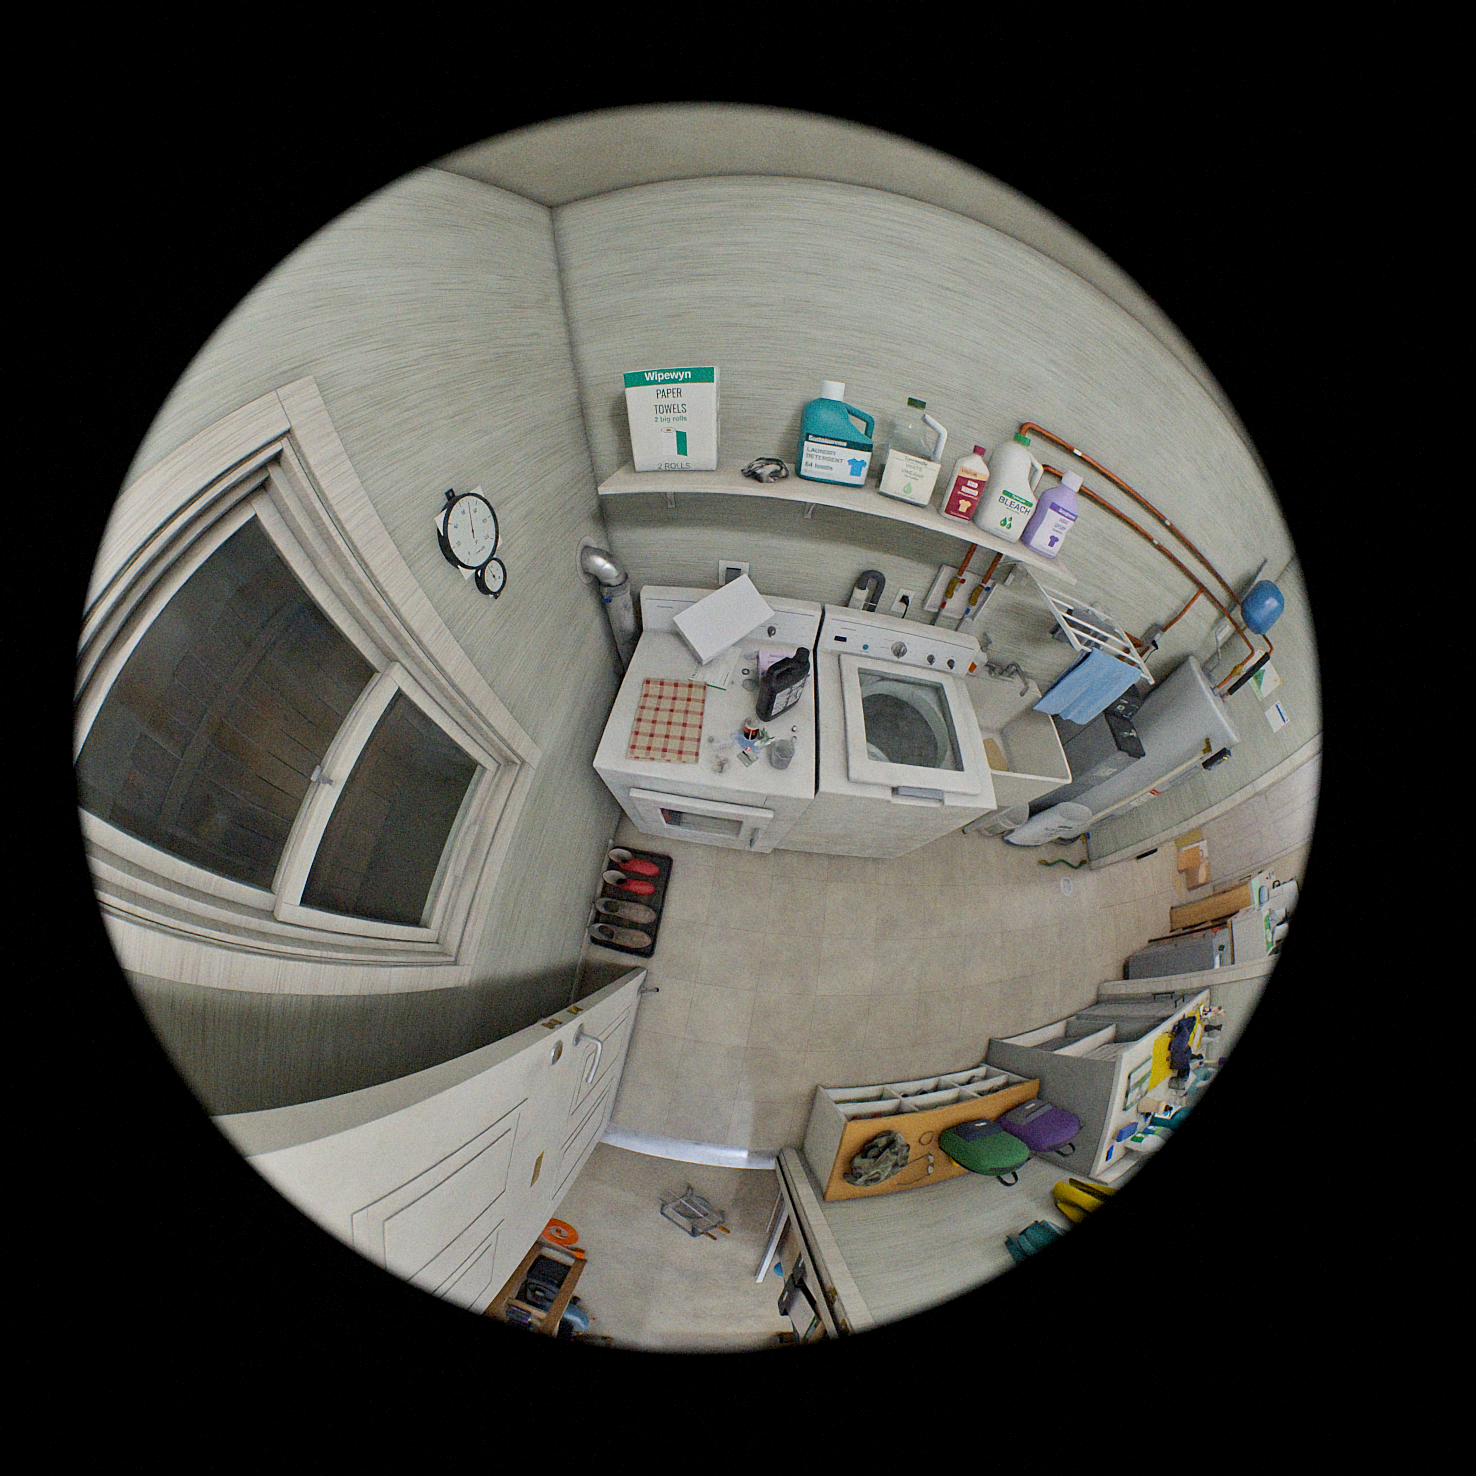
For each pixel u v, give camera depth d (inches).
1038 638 42.25
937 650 44.45
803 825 50.16
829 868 65.89
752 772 39.36
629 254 13.47
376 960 14.97
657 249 13.06
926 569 40.50
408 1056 14.79
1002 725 56.75
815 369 23.10
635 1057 46.44
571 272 14.76
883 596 46.62
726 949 58.31
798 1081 42.40
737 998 52.90
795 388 25.52
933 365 18.41
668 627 51.66
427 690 22.58
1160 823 34.36
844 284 13.98
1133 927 40.86
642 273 15.56
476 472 19.86
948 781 36.24
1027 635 42.76
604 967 56.47
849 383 23.46
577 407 29.13
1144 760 34.22
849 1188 19.10
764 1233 20.27
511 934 33.65
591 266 14.40
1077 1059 17.71
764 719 42.28
